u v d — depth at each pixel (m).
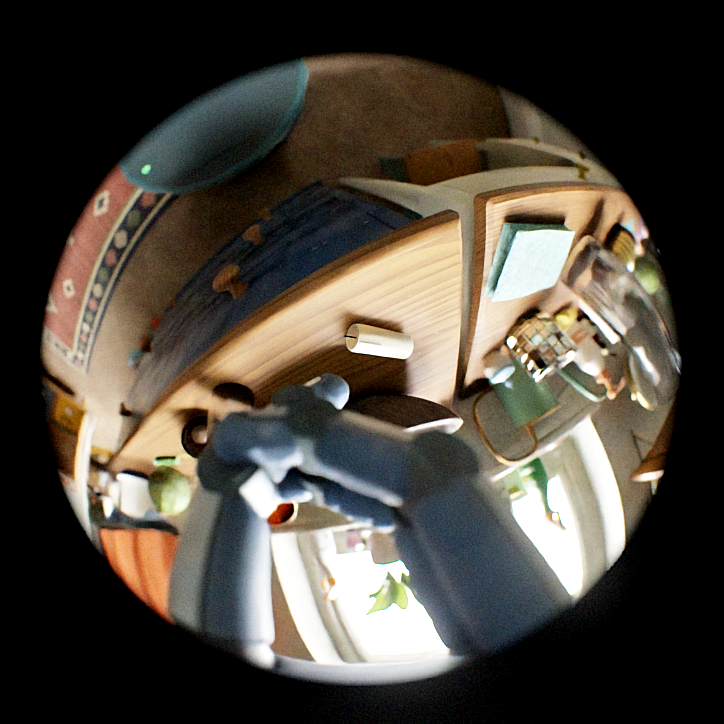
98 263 0.319
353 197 0.225
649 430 0.163
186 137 0.144
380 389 0.236
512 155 0.303
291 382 0.173
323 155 0.444
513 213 0.096
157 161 0.150
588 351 0.242
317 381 0.071
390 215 0.148
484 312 0.184
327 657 0.209
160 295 0.614
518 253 0.107
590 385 0.331
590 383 0.333
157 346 0.358
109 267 0.374
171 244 0.487
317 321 0.126
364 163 0.496
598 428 0.280
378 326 0.146
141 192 0.262
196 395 0.147
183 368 0.180
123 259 0.399
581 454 0.343
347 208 0.203
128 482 1.498
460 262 0.117
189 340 0.215
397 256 0.103
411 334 0.166
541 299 0.192
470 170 0.391
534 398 0.282
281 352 0.139
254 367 0.143
